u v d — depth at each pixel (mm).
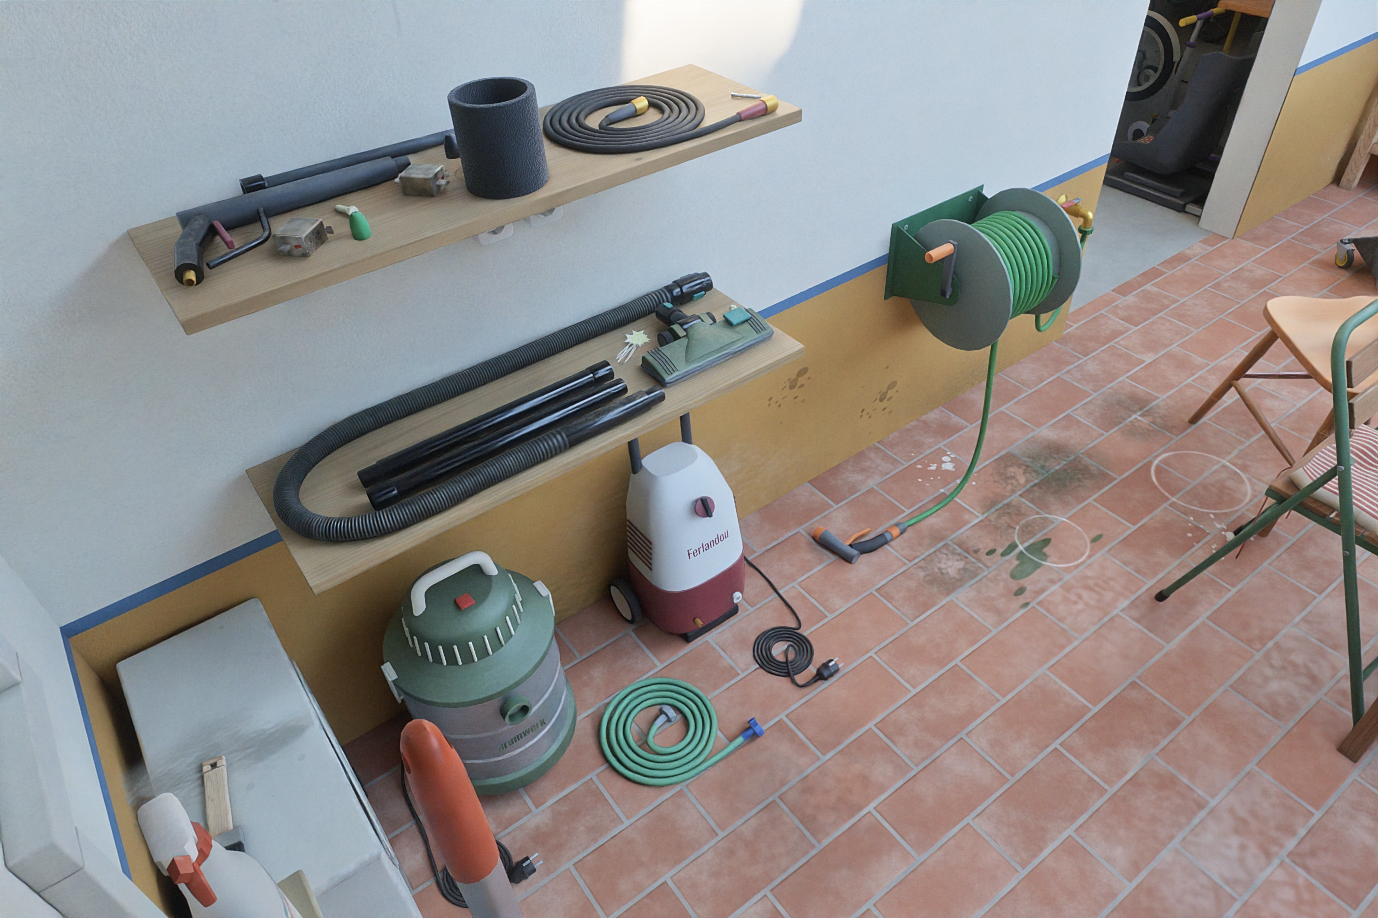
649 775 1973
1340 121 3621
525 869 1811
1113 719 2034
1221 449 2681
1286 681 2086
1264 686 2079
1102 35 2401
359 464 1573
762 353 1765
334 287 1507
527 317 1769
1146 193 3851
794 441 2518
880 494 2607
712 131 1435
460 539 1964
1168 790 1904
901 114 2100
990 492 2592
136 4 1159
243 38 1248
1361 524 1827
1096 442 2730
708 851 1853
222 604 1693
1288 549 2381
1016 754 1981
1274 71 3223
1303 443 2684
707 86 1596
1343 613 2220
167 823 667
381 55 1365
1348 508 1764
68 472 1406
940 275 2247
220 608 1694
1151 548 2406
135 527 1516
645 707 2105
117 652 1615
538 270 1728
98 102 1188
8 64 1115
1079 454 2694
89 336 1325
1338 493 1859
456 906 1794
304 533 1422
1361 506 1830
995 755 1982
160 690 1543
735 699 2119
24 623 1344
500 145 1244
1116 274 3435
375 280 1543
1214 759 1951
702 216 1902
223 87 1264
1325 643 2158
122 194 1258
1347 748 1928
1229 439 2712
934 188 2312
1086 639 2199
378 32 1346
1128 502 2537
